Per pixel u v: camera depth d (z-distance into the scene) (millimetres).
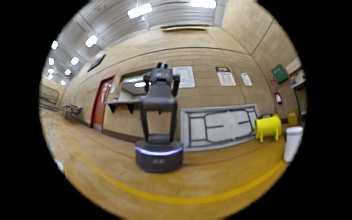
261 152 335
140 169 446
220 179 265
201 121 1168
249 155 409
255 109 1045
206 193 174
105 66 2506
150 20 3074
